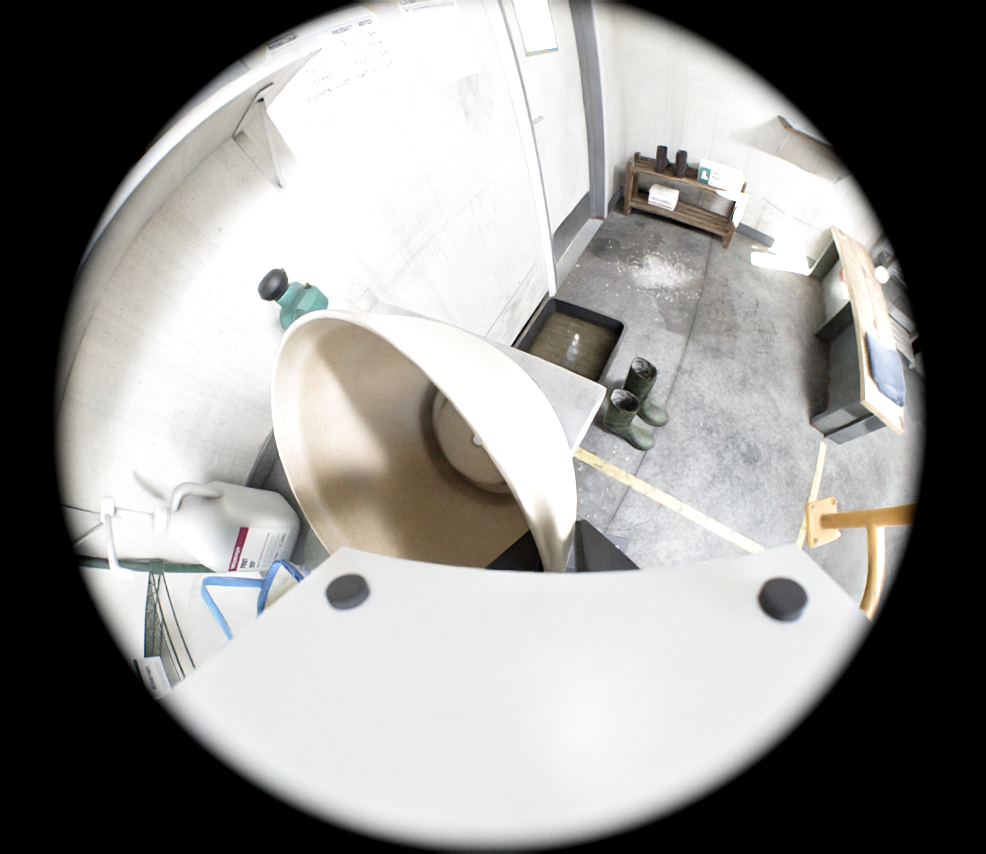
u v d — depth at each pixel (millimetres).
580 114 982
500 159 704
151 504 313
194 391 361
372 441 180
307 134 292
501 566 62
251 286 384
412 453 196
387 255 613
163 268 225
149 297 223
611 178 1495
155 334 257
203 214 239
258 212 319
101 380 184
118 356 205
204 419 397
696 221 1384
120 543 241
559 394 428
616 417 1022
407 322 76
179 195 186
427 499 192
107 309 162
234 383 434
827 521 676
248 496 414
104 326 166
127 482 259
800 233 977
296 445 138
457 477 204
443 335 76
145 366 257
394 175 493
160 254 210
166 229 198
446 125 493
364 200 478
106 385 195
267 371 493
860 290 587
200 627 447
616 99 983
